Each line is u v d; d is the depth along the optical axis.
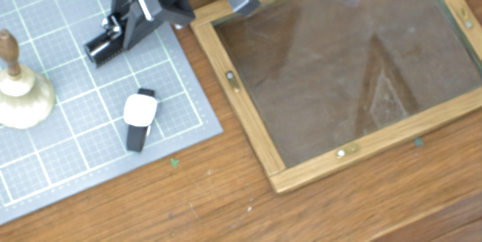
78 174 1.661
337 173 1.664
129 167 1.665
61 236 1.629
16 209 1.641
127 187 1.657
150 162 1.672
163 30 1.751
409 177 1.662
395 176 1.662
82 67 1.727
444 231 1.813
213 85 1.719
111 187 1.657
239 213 1.641
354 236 1.628
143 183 1.659
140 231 1.631
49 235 1.629
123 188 1.656
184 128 1.689
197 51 1.740
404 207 1.644
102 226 1.634
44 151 1.675
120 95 1.709
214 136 1.687
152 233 1.630
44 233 1.631
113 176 1.660
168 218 1.639
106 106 1.702
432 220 1.743
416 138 1.685
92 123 1.692
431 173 1.664
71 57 1.734
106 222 1.637
